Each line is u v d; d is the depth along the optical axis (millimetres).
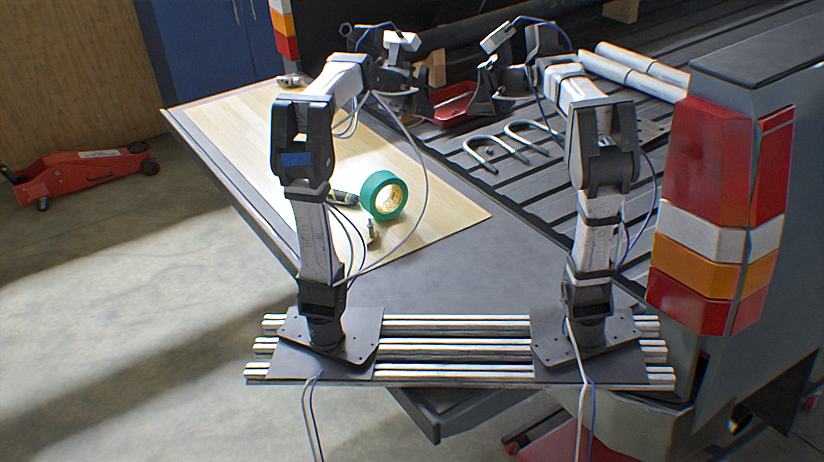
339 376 1284
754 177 1126
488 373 1274
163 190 3747
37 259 3305
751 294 1269
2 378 2680
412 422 2375
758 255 1208
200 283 3072
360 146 2073
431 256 1620
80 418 2490
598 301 1245
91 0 3730
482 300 1484
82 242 3395
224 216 3499
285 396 2508
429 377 1280
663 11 2857
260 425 2409
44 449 2389
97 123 4033
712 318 1284
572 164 1095
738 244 1188
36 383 2645
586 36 2693
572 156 1090
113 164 3826
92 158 3753
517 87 1341
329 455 2288
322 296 1281
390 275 1573
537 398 2423
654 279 1353
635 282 1503
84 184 3756
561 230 1681
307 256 1242
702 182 1172
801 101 1130
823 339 1644
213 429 2409
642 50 2543
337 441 2332
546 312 1386
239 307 2923
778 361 1536
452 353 1335
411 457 2260
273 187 1915
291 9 2488
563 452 2120
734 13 2779
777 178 1155
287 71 2693
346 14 2609
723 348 1315
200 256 3236
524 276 1539
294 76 2496
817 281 1411
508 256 1601
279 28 2563
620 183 1083
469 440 2299
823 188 1252
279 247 1692
